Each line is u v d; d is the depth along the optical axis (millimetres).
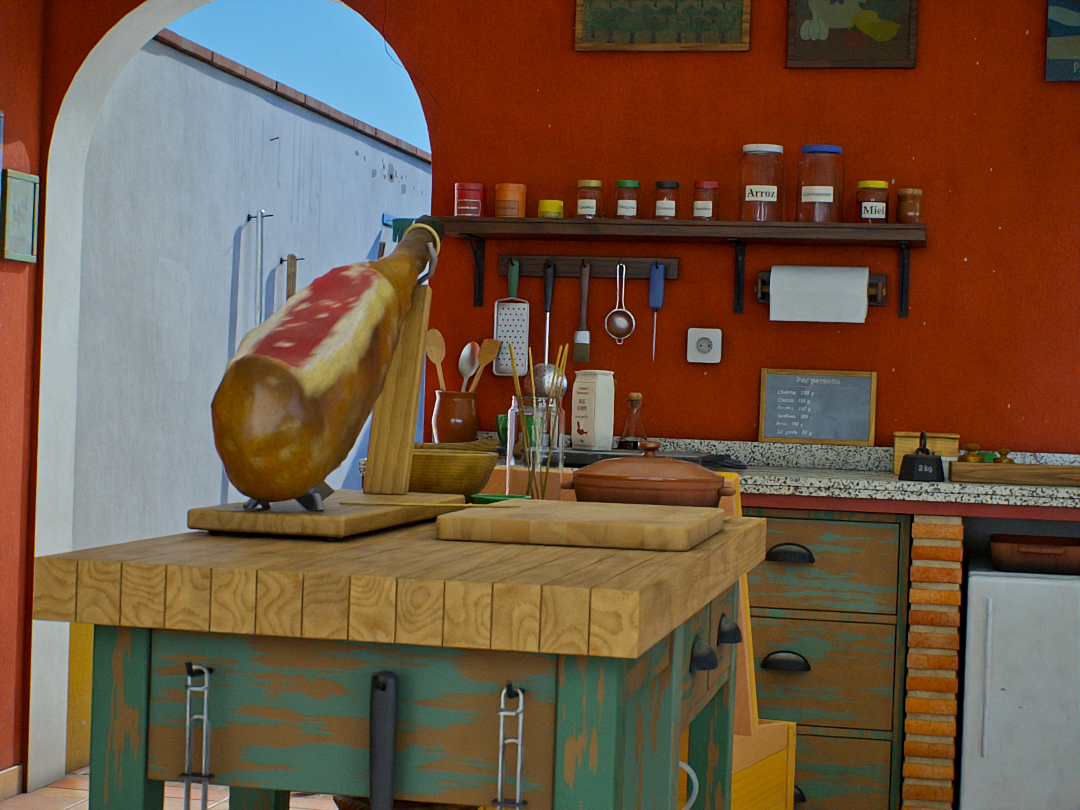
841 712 4086
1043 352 4544
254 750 1969
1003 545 4052
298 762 1960
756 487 4067
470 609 1838
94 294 5405
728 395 4695
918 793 4013
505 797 1916
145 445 5781
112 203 5498
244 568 1889
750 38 4683
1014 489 3959
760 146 4535
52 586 1924
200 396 6186
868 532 4075
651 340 4733
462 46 4829
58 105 5049
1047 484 4061
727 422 4695
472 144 4824
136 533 5740
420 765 1934
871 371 4625
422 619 1847
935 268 4595
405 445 2722
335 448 2293
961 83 4582
